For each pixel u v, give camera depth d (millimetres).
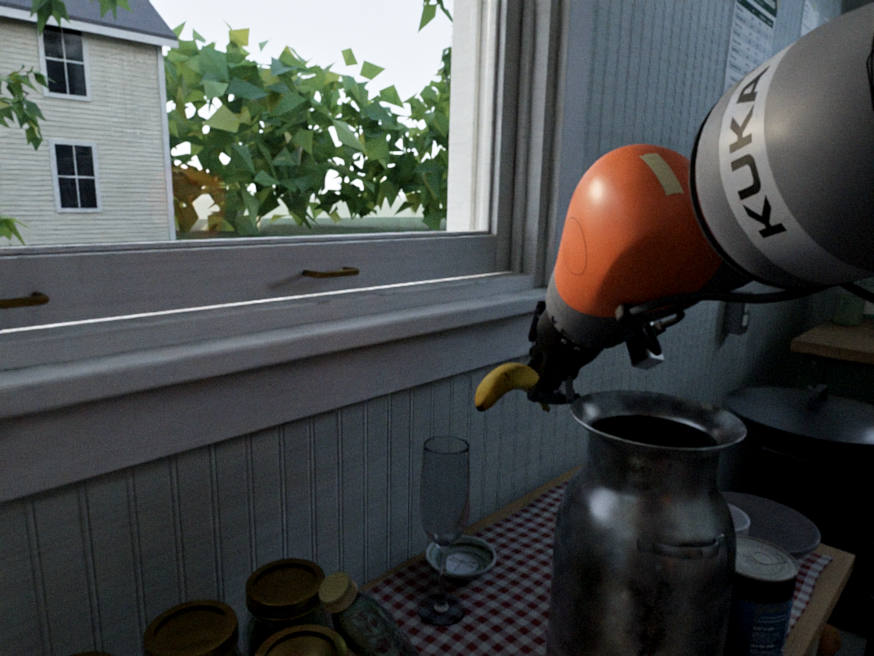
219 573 669
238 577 688
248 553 692
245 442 665
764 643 655
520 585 804
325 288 766
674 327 1464
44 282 544
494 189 985
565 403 674
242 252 677
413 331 760
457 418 924
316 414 729
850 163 275
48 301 527
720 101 357
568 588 567
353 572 818
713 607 528
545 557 868
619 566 523
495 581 811
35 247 547
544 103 954
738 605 656
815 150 283
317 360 697
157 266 613
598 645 546
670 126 1274
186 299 640
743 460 1169
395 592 783
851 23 290
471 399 941
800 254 323
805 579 831
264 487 693
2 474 490
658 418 620
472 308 837
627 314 498
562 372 670
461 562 836
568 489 593
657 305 482
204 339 612
